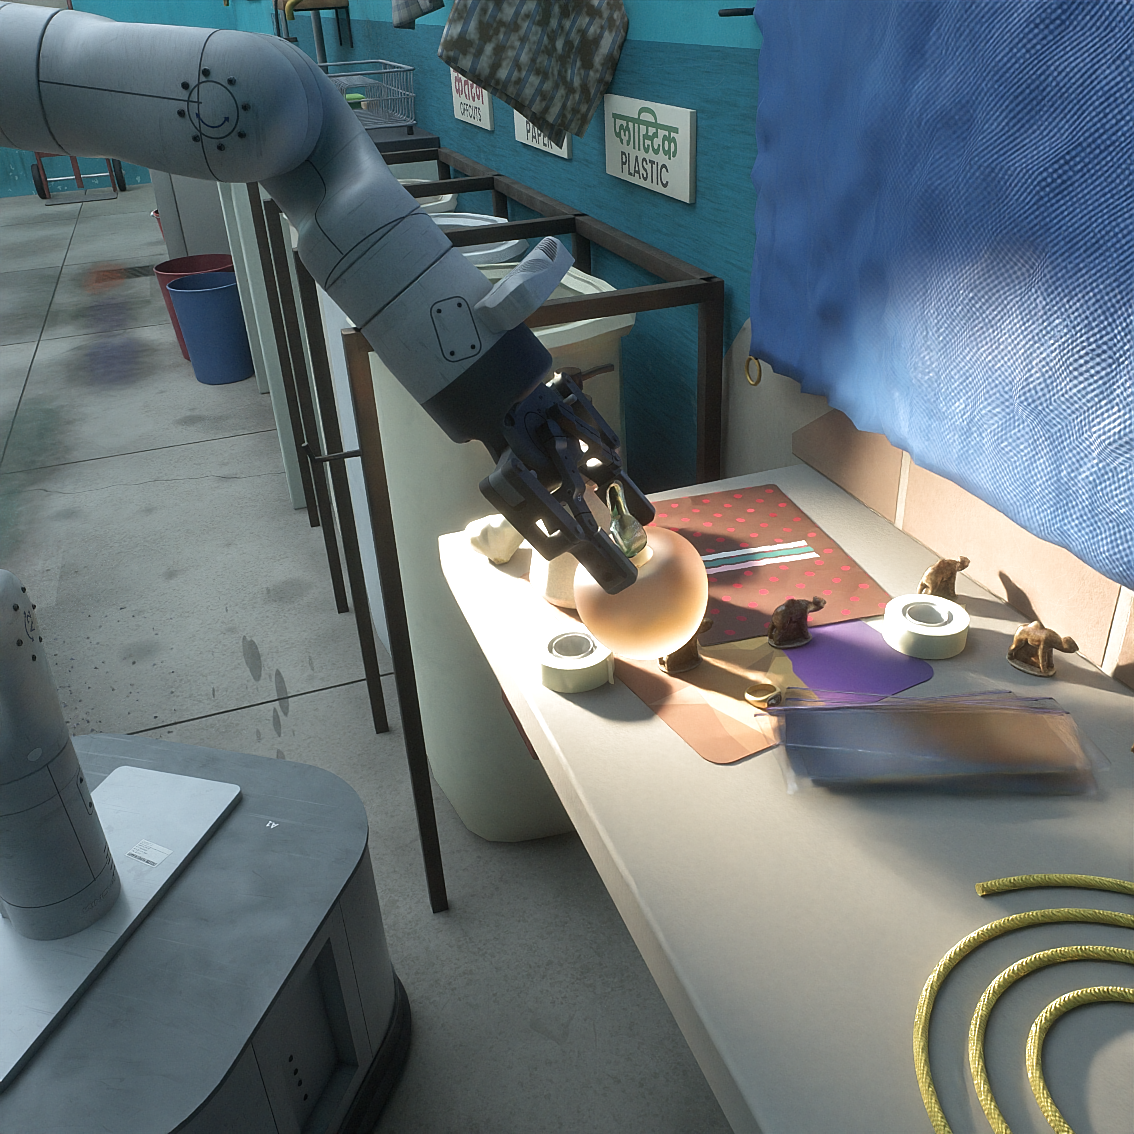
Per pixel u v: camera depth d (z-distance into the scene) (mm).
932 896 531
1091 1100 432
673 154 1120
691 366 1204
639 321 1323
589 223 1341
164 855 993
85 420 2954
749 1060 456
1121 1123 423
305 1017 968
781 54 827
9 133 537
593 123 1334
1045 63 576
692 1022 491
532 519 564
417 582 1250
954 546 813
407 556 1249
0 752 815
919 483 839
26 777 836
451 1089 1108
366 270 544
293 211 584
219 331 3086
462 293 557
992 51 604
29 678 813
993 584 778
